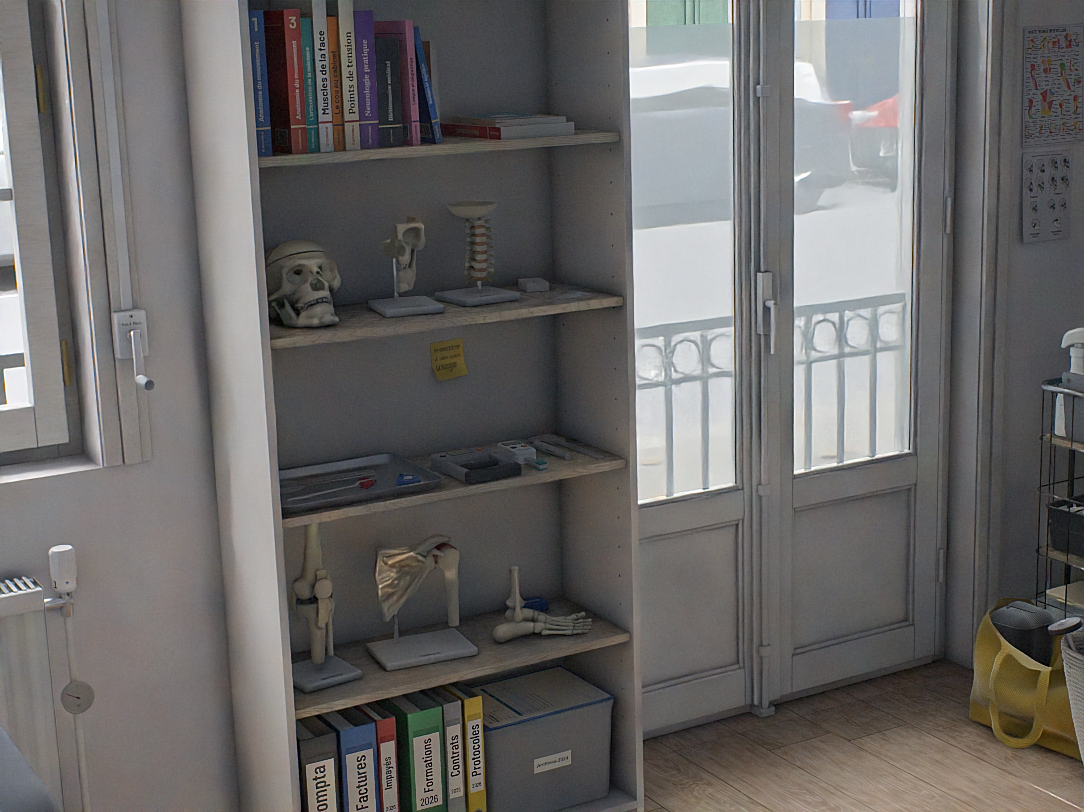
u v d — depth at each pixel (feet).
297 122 10.209
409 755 11.278
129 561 11.204
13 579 10.723
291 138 10.221
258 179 10.033
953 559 15.217
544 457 11.819
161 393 11.111
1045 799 12.691
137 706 11.408
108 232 10.693
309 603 11.177
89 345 10.866
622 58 11.098
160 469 11.198
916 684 14.914
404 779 11.409
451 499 12.178
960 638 15.276
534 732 11.845
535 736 11.857
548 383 12.406
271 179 11.103
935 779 13.076
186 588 11.433
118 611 11.227
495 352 12.145
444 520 12.180
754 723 14.208
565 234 12.029
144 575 11.272
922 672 15.178
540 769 11.936
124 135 10.666
